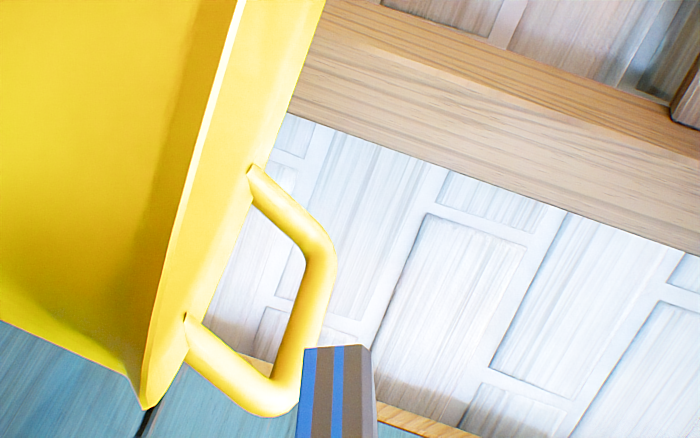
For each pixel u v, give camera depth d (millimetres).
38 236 197
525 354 705
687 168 506
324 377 228
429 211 657
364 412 214
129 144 178
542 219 647
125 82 172
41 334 243
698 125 526
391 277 691
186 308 329
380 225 668
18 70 176
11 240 201
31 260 204
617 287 663
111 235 191
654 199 518
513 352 705
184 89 169
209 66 164
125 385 653
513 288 679
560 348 697
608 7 565
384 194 654
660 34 570
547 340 695
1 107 180
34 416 616
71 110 177
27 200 192
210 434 642
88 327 219
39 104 178
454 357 716
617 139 504
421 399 742
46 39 172
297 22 402
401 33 519
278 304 719
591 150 509
